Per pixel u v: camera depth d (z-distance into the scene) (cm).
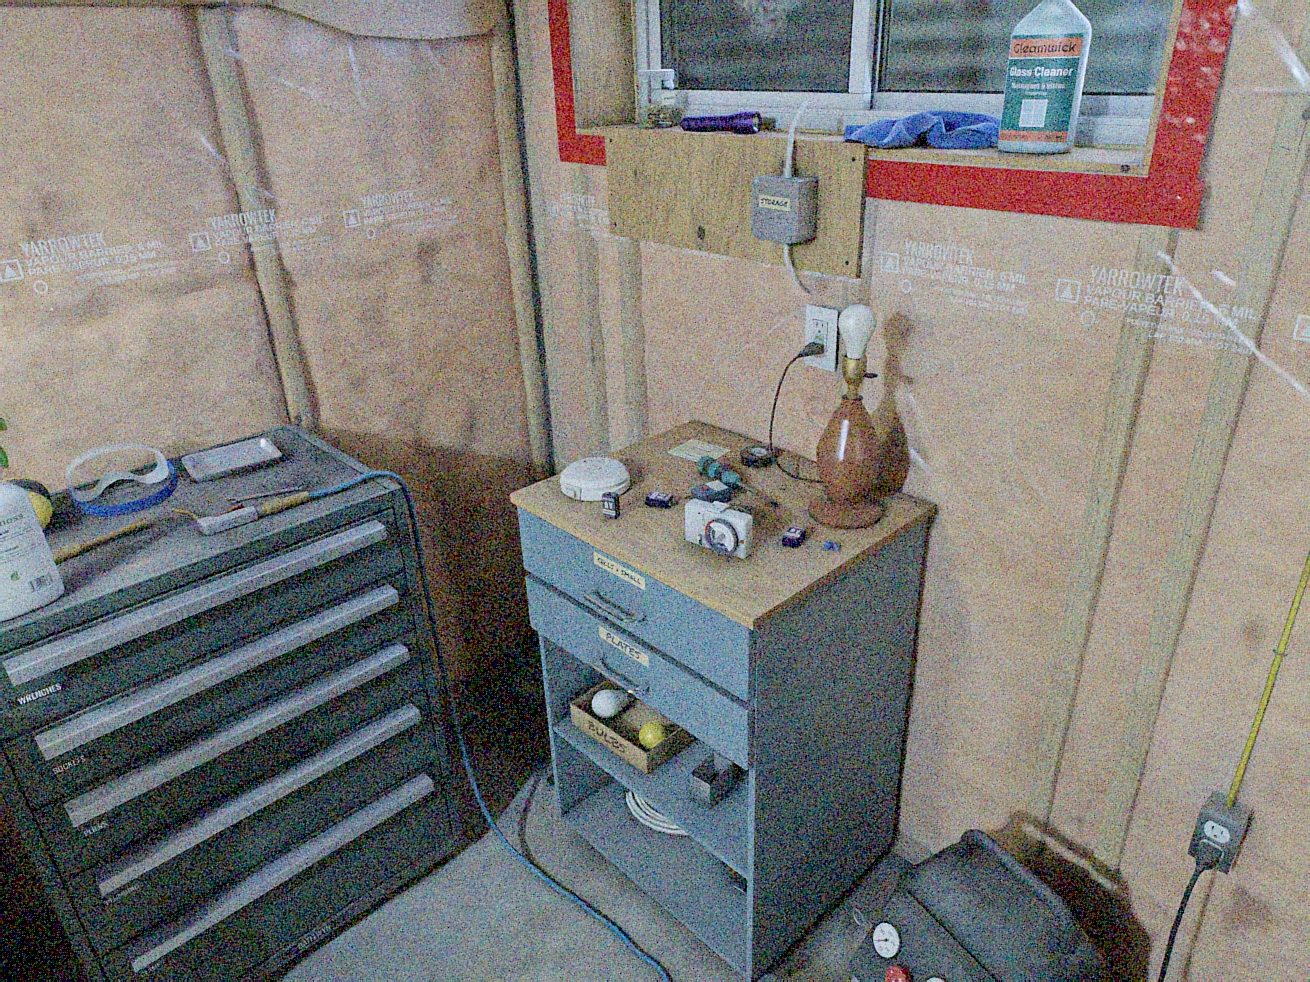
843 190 154.3
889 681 172.7
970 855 154.7
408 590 171.0
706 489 162.9
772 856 160.3
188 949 161.1
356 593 163.0
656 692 157.0
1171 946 139.5
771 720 145.7
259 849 165.0
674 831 199.2
